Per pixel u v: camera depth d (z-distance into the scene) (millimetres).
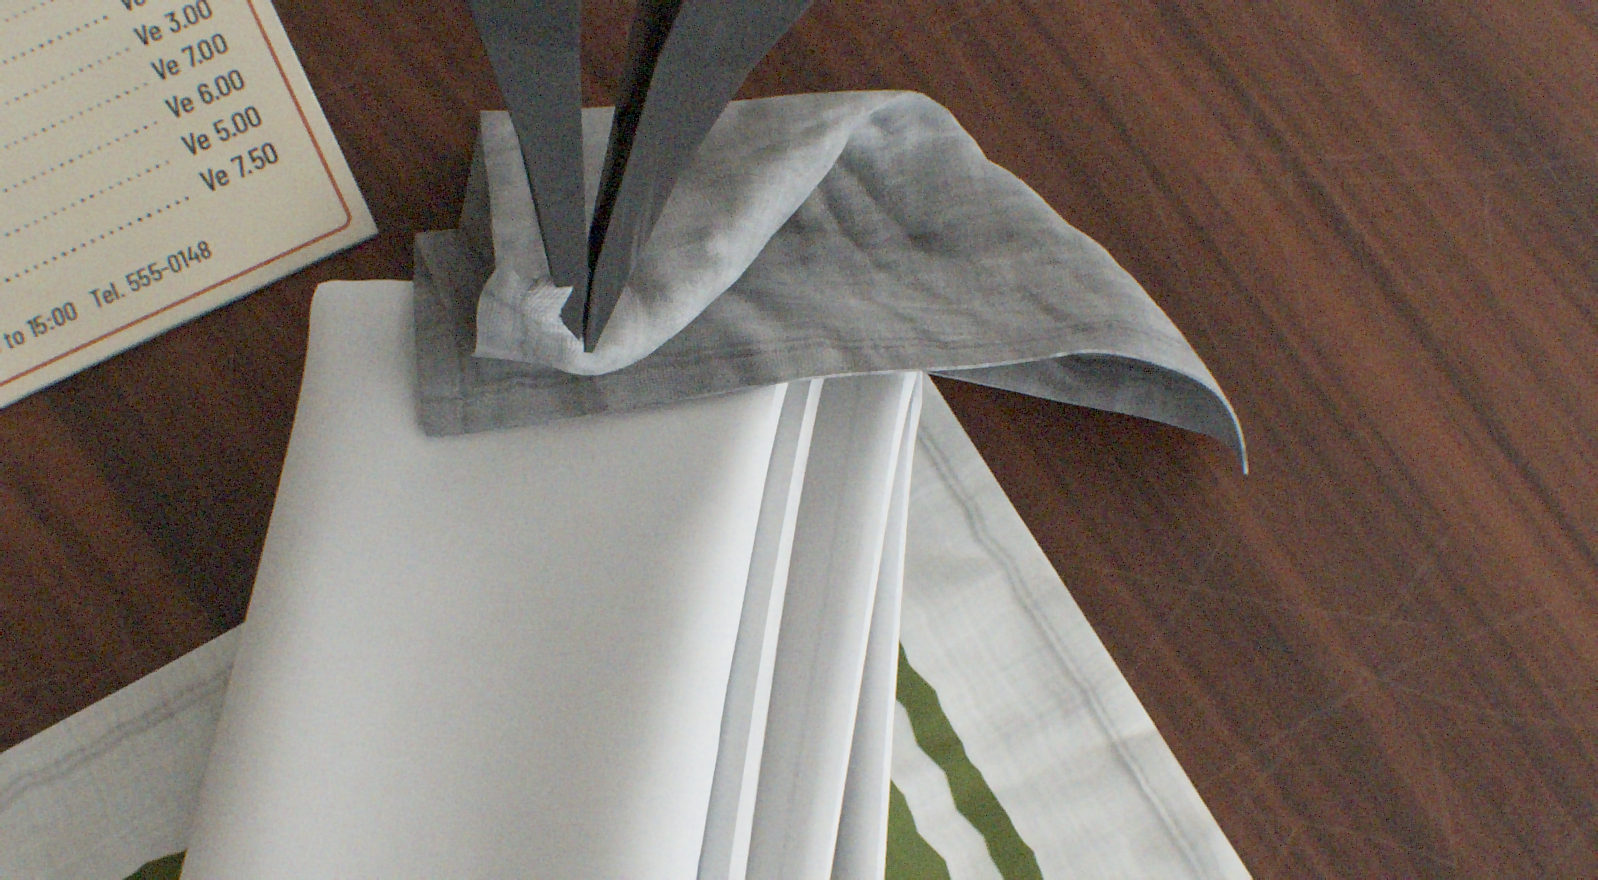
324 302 446
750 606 411
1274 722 443
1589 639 448
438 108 487
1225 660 447
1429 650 448
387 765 391
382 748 392
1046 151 484
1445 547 455
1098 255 462
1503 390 466
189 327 470
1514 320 471
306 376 437
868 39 493
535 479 422
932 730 441
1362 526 456
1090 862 432
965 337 438
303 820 383
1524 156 484
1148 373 465
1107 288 452
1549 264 476
